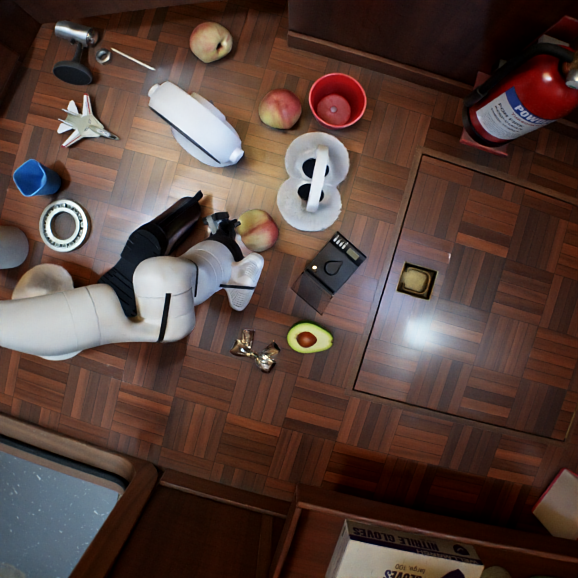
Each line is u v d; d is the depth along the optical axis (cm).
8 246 99.7
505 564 84.3
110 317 56.3
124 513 88.9
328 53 103.4
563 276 109.1
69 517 132.7
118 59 105.8
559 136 107.1
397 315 109.5
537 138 107.1
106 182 107.5
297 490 82.1
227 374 110.3
